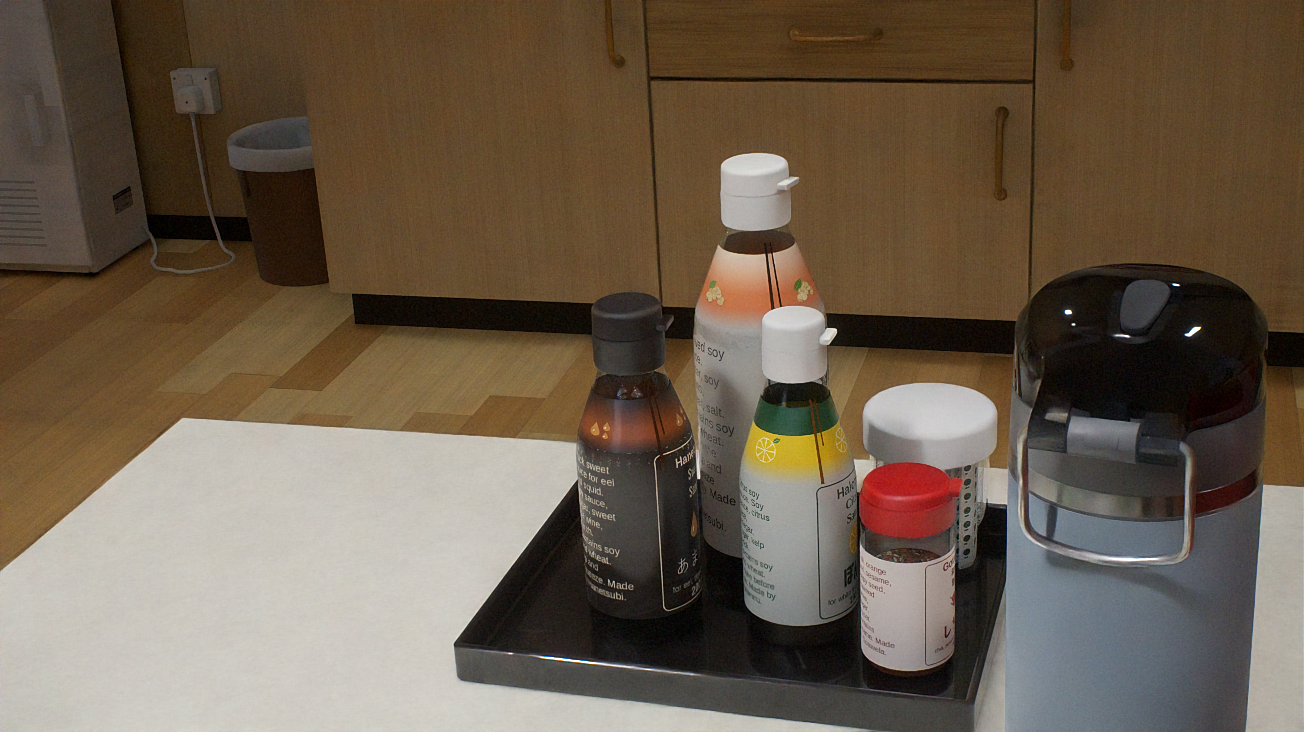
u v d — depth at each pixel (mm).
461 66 3024
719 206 3001
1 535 2631
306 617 946
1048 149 2827
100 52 3623
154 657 918
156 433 2935
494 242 3131
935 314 2975
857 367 3024
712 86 2927
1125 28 2729
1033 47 2774
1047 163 2835
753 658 878
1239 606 590
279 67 3644
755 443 856
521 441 1131
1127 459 546
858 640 888
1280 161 2744
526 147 3049
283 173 3443
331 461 1120
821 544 857
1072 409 572
